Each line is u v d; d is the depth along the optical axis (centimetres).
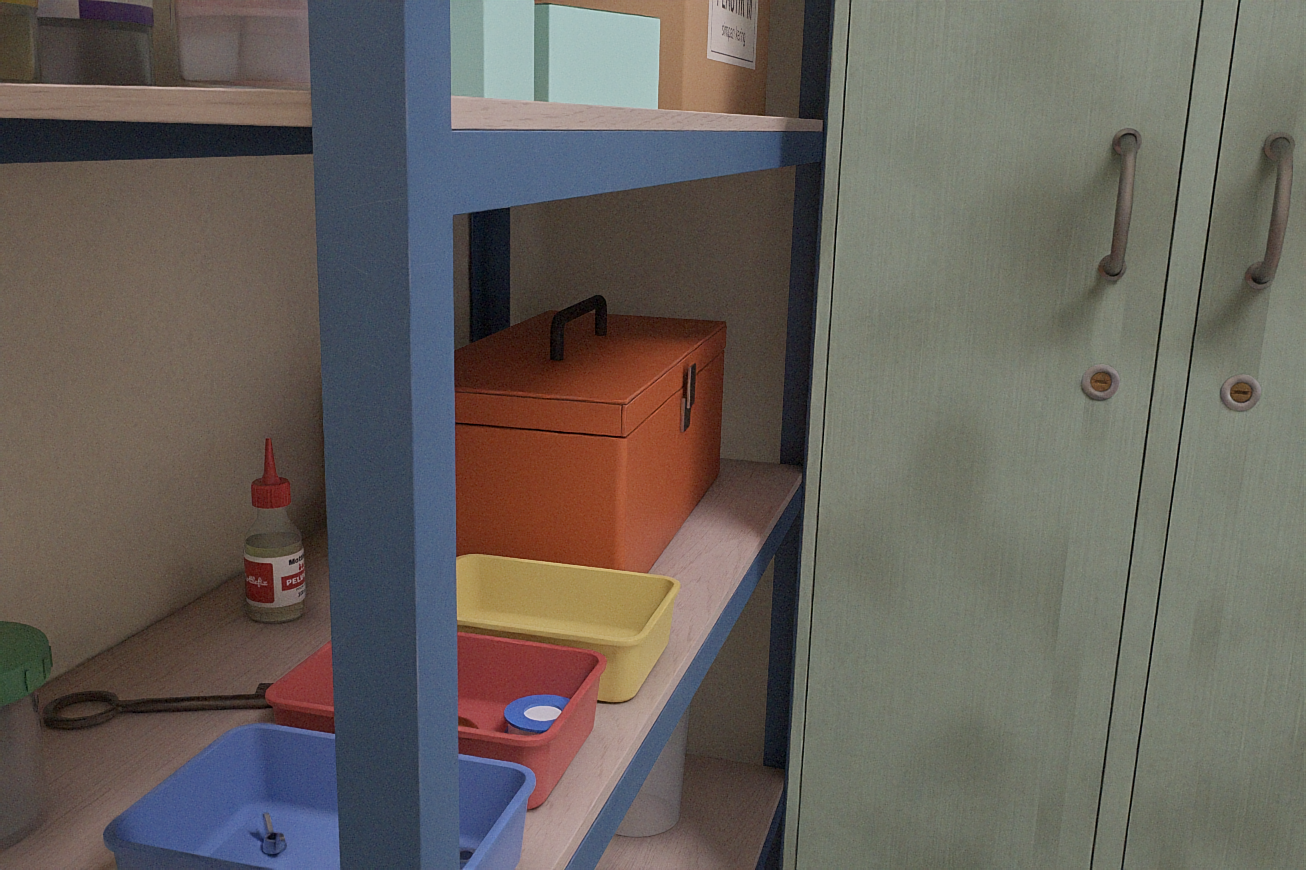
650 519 106.1
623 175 65.0
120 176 87.3
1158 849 109.2
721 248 153.5
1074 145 98.0
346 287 42.7
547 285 160.8
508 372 103.8
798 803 117.6
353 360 43.3
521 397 96.6
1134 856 109.9
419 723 46.1
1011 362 103.1
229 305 101.1
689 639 94.0
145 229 90.4
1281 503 99.9
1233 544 101.6
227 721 79.4
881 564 110.1
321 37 40.9
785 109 147.7
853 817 116.4
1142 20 94.7
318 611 97.3
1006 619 108.1
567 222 158.1
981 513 106.6
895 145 101.7
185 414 96.9
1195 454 100.8
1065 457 103.7
